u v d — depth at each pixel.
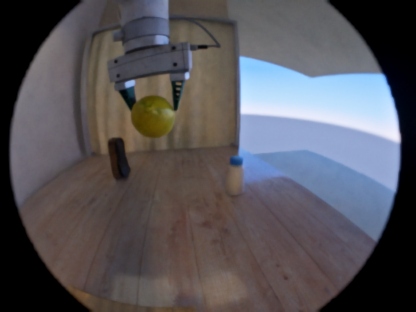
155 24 0.115
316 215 0.239
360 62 1.030
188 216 0.291
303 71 2.986
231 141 0.941
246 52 2.569
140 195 0.363
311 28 1.008
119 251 0.173
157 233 0.234
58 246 0.117
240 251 0.193
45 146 0.366
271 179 0.447
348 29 0.519
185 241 0.220
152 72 0.165
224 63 0.753
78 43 0.440
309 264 0.129
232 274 0.150
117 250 0.174
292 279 0.114
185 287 0.128
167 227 0.254
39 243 0.086
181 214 0.297
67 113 0.541
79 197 0.302
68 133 0.569
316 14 0.657
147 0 0.085
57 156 0.465
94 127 0.722
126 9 0.087
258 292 0.110
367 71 1.108
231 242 0.216
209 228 0.255
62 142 0.513
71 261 0.106
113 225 0.234
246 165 0.583
